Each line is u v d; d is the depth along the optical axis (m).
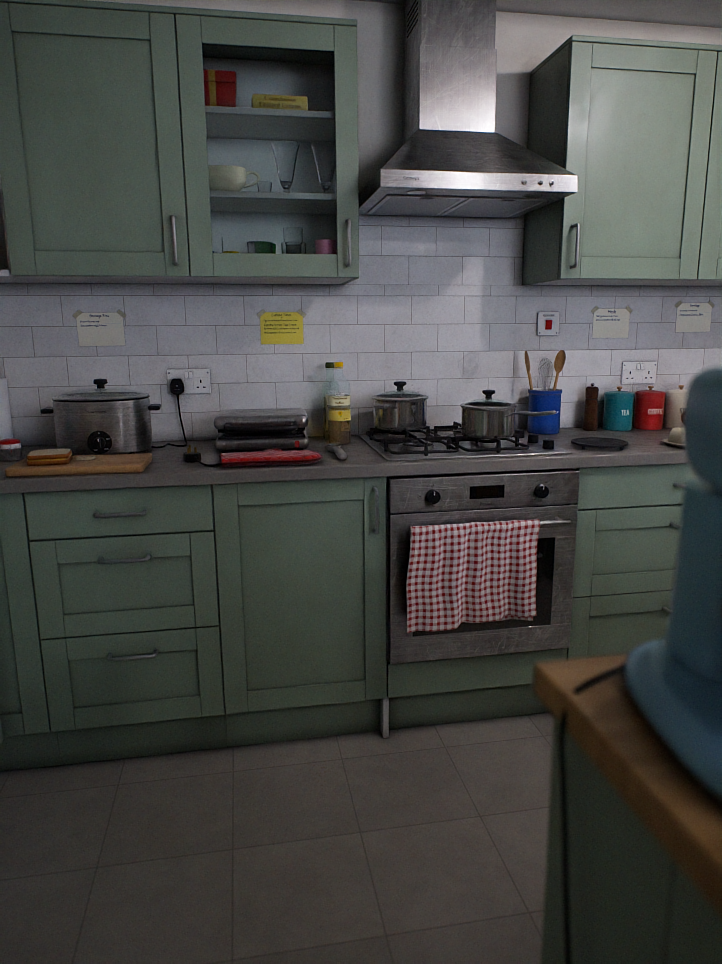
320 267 2.164
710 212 2.353
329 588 2.123
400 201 2.183
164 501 1.972
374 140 2.418
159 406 2.250
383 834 1.843
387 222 2.476
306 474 2.008
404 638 2.170
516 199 2.169
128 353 2.414
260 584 2.081
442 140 2.165
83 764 2.152
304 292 2.476
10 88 1.918
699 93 2.261
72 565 1.970
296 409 2.385
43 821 1.902
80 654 2.021
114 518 1.957
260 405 2.531
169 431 2.493
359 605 2.152
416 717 2.336
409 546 2.109
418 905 1.614
